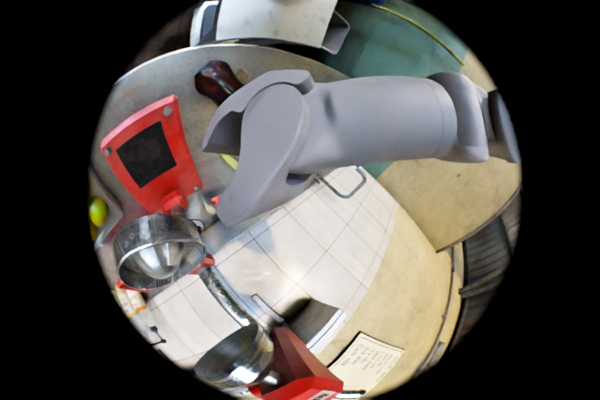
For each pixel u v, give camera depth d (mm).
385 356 183
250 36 120
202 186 266
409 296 468
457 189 514
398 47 335
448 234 646
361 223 693
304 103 55
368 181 962
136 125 56
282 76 56
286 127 59
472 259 736
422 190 753
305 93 64
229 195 80
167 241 51
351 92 53
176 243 76
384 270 553
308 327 228
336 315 227
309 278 448
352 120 57
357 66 623
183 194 212
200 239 91
